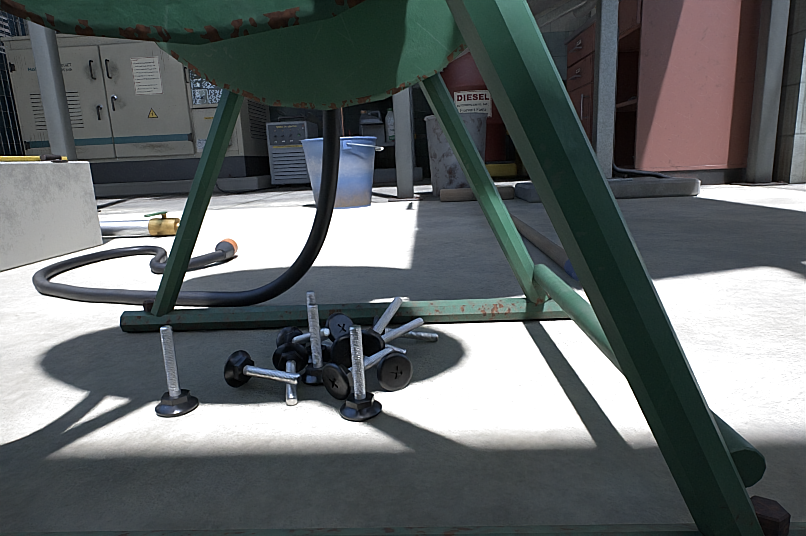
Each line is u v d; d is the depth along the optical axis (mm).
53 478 291
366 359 390
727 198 1669
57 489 280
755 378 375
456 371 411
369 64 448
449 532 202
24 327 588
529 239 960
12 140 4441
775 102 2073
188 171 3908
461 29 161
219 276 818
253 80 454
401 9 438
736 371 388
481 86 3912
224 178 3859
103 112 3817
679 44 2161
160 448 317
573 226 165
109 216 2087
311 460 297
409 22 440
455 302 528
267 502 261
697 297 584
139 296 654
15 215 981
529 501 253
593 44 2704
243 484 277
